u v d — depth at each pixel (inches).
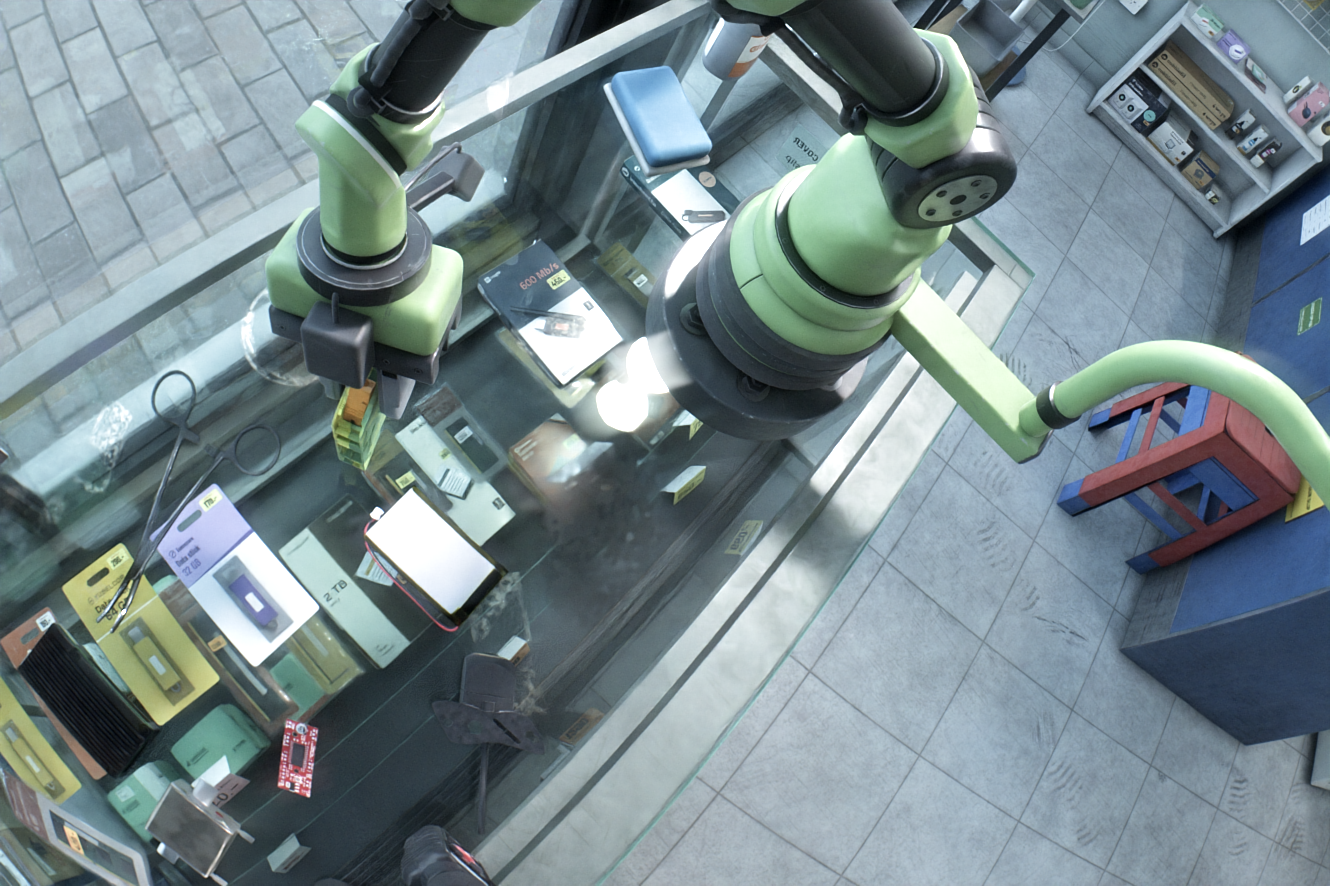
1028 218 96.21
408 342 13.68
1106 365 18.42
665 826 38.27
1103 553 68.87
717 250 21.17
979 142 16.33
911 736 49.61
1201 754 56.84
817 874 39.31
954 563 61.69
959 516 65.06
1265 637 51.79
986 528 65.40
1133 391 85.50
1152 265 102.76
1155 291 99.45
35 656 8.00
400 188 12.97
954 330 21.62
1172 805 51.95
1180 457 61.39
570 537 18.28
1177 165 116.99
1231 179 118.36
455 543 16.54
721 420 21.75
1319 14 102.02
